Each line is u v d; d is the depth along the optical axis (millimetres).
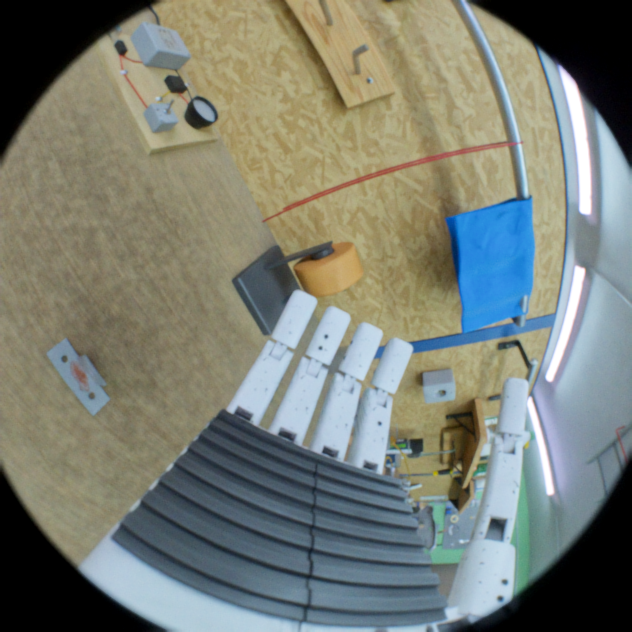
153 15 158
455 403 659
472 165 286
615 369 759
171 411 214
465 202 329
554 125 180
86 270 156
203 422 246
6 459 56
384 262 445
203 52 240
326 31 191
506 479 62
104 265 173
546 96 156
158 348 218
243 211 389
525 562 1213
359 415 115
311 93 281
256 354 359
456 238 289
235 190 375
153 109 188
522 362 489
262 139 349
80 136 132
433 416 731
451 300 452
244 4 171
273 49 235
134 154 200
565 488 1113
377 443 98
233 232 358
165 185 245
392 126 289
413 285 458
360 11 167
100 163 161
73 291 143
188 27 199
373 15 168
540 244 315
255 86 285
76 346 140
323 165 359
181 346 245
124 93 160
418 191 345
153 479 169
